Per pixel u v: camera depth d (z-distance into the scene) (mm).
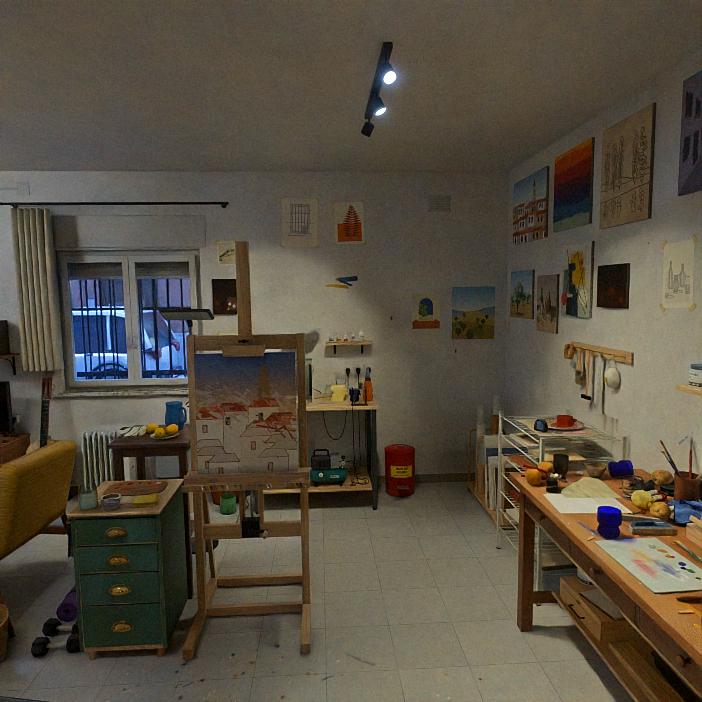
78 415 4586
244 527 2746
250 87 2645
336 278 4595
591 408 3261
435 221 4595
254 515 4166
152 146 3676
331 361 4668
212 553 3080
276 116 3084
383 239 4584
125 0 1849
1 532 2706
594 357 3214
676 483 2303
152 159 4030
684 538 1981
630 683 2061
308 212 4522
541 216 3892
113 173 4397
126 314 4541
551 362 3812
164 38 2127
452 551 3551
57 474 3042
